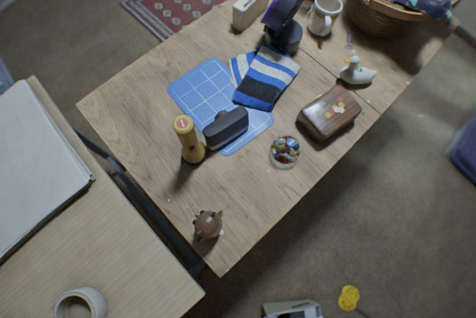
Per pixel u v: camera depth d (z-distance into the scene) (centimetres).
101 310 47.9
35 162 57.5
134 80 72.6
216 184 63.2
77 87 154.6
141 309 50.6
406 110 151.7
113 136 67.0
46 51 164.0
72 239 54.8
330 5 74.4
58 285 51.6
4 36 169.7
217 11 81.2
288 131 67.9
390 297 118.4
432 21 82.4
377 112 70.1
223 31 78.5
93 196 58.0
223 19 80.1
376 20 71.2
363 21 75.2
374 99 71.4
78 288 49.9
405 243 126.8
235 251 58.3
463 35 171.7
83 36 167.8
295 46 72.2
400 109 151.9
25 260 53.0
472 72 163.1
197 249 58.4
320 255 125.2
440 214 131.5
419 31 80.5
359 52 76.7
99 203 57.5
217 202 61.8
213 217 51.0
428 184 137.0
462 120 150.4
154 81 72.5
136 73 73.3
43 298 50.5
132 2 177.0
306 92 71.8
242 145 66.3
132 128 67.8
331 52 76.4
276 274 122.3
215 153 65.8
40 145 58.8
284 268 123.2
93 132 145.0
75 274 52.5
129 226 56.0
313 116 62.8
